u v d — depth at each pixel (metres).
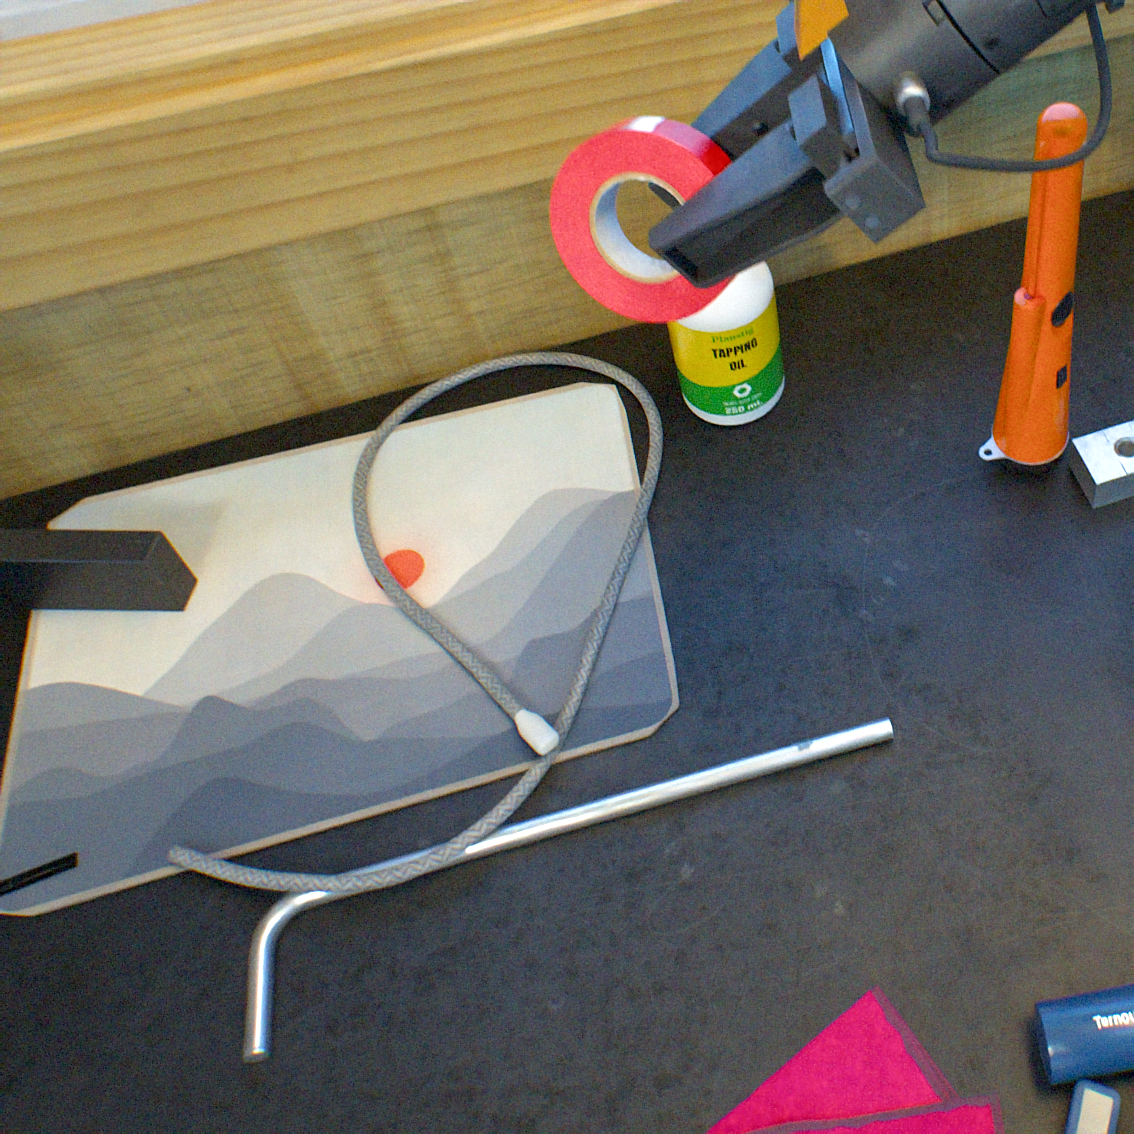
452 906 0.590
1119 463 0.705
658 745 0.634
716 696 0.649
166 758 0.636
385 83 0.636
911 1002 0.559
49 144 0.603
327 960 0.578
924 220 0.850
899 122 0.461
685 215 0.475
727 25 0.677
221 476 0.741
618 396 0.770
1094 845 0.598
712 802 0.616
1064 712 0.639
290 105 0.627
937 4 0.445
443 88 0.648
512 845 0.600
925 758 0.626
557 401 0.769
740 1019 0.557
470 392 0.778
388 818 0.616
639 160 0.491
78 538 0.663
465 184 0.690
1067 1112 0.532
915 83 0.444
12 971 0.581
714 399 0.736
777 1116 0.532
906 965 0.568
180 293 0.702
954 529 0.707
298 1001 0.568
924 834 0.603
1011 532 0.705
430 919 0.587
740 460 0.741
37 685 0.663
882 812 0.610
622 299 0.515
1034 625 0.669
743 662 0.661
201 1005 0.568
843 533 0.708
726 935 0.578
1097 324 0.798
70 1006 0.571
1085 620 0.670
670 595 0.686
